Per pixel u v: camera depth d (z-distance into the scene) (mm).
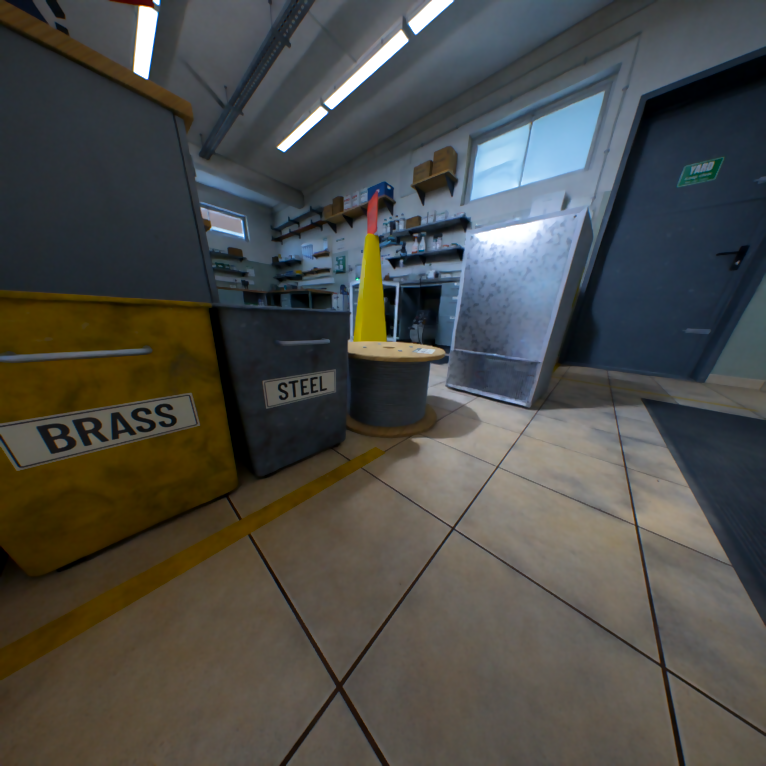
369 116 2917
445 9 1876
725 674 295
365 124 3042
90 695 257
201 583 366
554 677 285
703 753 239
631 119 1903
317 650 300
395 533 465
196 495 482
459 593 368
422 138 3022
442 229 3114
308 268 5285
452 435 870
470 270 1192
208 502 519
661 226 2055
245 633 312
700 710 266
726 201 1819
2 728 235
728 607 367
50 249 479
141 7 1895
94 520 378
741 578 410
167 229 592
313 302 5514
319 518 491
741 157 1740
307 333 561
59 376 311
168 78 2551
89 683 265
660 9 1707
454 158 2741
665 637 327
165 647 295
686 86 1715
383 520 494
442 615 340
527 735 244
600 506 560
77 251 503
